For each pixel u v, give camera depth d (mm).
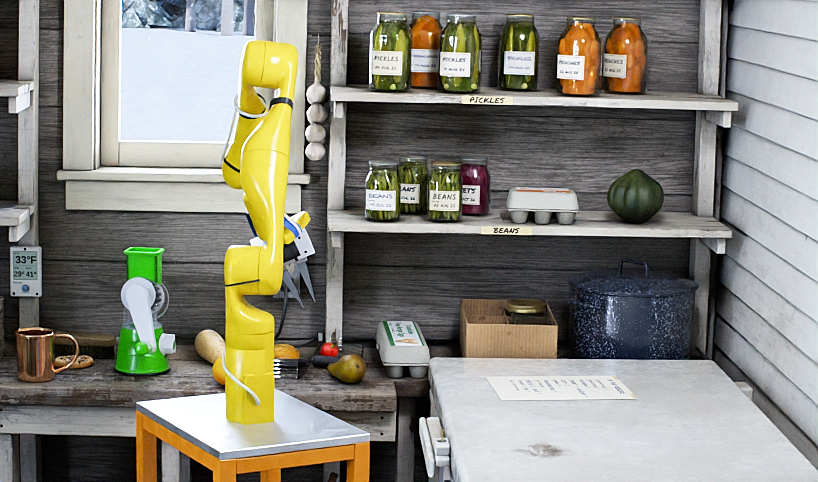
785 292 3636
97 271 4217
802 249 3525
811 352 3428
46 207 4188
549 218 3989
